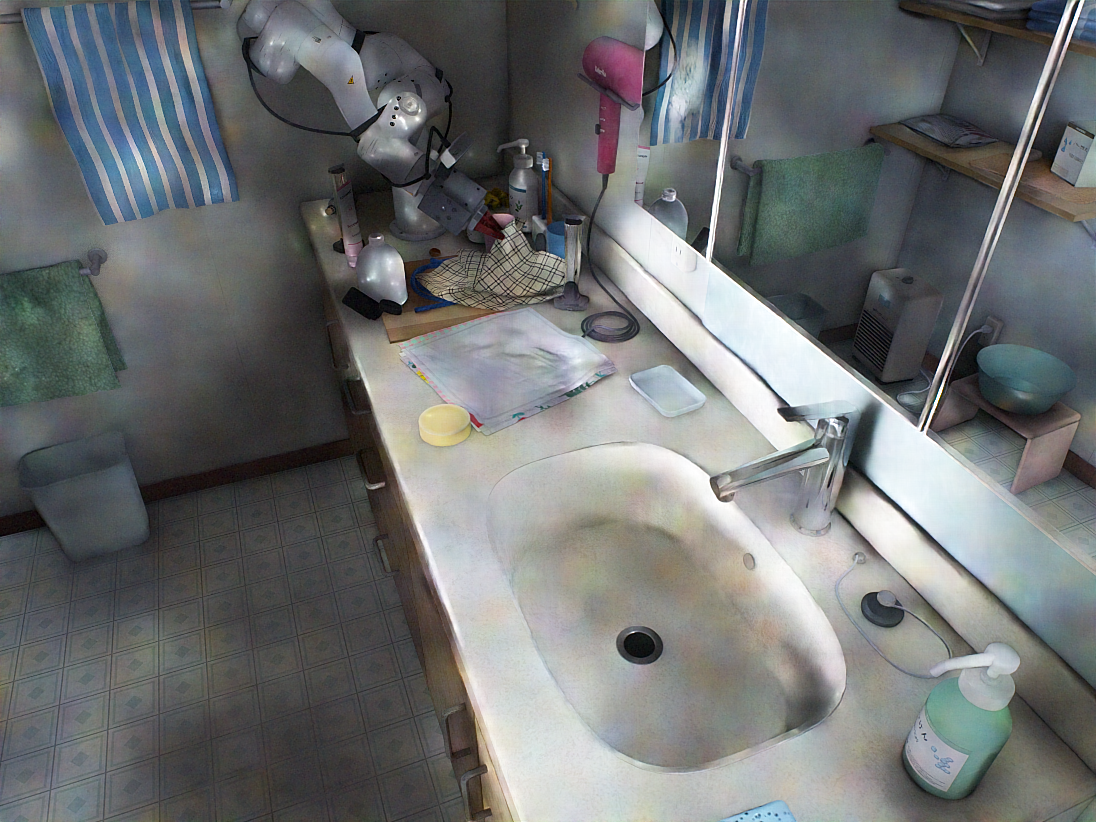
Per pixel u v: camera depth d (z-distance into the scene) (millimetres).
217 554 2007
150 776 1536
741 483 884
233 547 2027
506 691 808
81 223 1708
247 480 2234
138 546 2028
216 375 2029
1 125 1552
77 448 1953
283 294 1972
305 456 2266
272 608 1870
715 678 979
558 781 731
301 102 1735
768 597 978
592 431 1154
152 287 1842
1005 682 653
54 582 1930
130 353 1912
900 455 895
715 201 885
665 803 715
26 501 2030
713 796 720
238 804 1493
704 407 1202
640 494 1155
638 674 984
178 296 1877
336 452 2299
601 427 1162
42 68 1450
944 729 673
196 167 1659
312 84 1723
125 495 1928
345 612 1861
